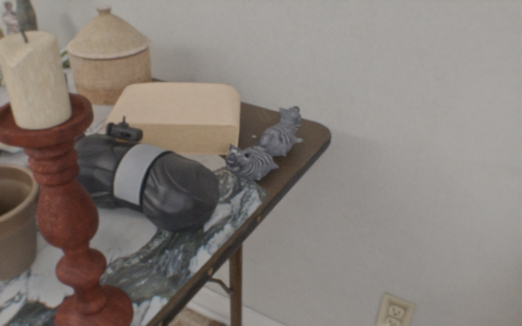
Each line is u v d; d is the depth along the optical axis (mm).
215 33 901
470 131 741
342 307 1086
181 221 521
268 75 886
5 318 449
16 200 514
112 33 816
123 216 590
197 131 696
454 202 814
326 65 815
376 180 875
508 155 728
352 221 950
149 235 561
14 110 314
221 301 1308
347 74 803
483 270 848
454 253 863
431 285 925
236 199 627
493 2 638
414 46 723
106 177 552
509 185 749
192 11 903
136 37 846
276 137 707
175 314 478
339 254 1011
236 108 734
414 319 991
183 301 485
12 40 301
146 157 546
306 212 1001
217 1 864
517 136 707
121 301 459
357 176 892
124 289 488
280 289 1168
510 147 720
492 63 677
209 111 714
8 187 511
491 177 759
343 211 949
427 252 893
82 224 369
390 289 985
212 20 890
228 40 893
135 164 542
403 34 723
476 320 909
